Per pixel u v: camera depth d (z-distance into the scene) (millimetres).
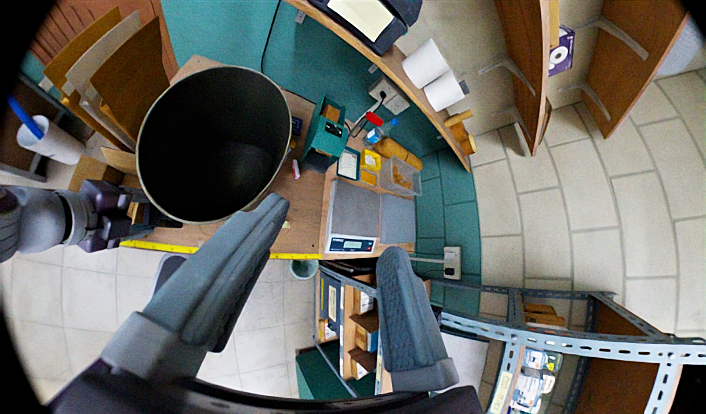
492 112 517
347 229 537
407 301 63
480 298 576
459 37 266
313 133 408
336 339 1231
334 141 418
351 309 787
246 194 296
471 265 648
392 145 717
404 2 128
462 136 502
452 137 504
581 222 305
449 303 690
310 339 1071
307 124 525
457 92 331
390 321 67
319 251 505
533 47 140
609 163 218
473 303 595
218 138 236
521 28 134
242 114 227
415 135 779
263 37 264
